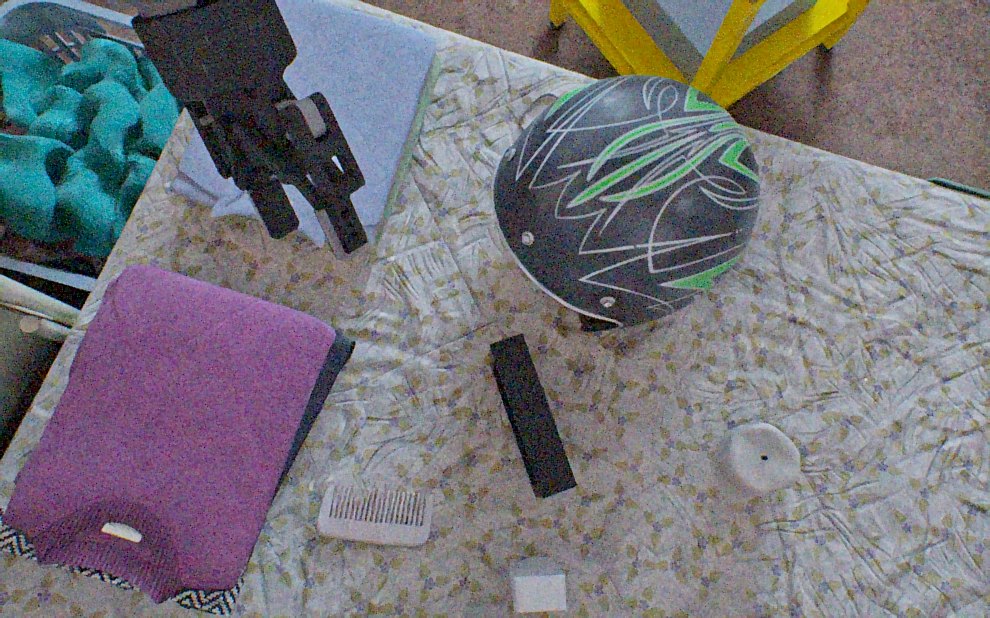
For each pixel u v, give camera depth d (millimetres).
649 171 789
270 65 497
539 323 1018
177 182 991
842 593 956
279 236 603
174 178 1048
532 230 814
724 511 972
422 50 1036
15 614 921
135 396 901
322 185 494
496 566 947
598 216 787
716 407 1002
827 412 1005
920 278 1049
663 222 791
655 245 795
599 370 1006
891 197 1075
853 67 1740
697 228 805
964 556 972
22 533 880
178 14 470
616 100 828
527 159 830
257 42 490
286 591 936
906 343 1029
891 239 1061
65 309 1058
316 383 969
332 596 936
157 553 877
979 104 1728
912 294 1044
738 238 847
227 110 533
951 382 1022
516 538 954
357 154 1006
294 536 950
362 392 990
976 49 1758
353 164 503
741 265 1046
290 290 1017
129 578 877
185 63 483
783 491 980
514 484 969
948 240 1064
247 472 889
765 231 1059
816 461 990
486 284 1027
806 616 949
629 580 949
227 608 891
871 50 1751
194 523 879
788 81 1728
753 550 963
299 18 1045
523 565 878
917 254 1057
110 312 919
